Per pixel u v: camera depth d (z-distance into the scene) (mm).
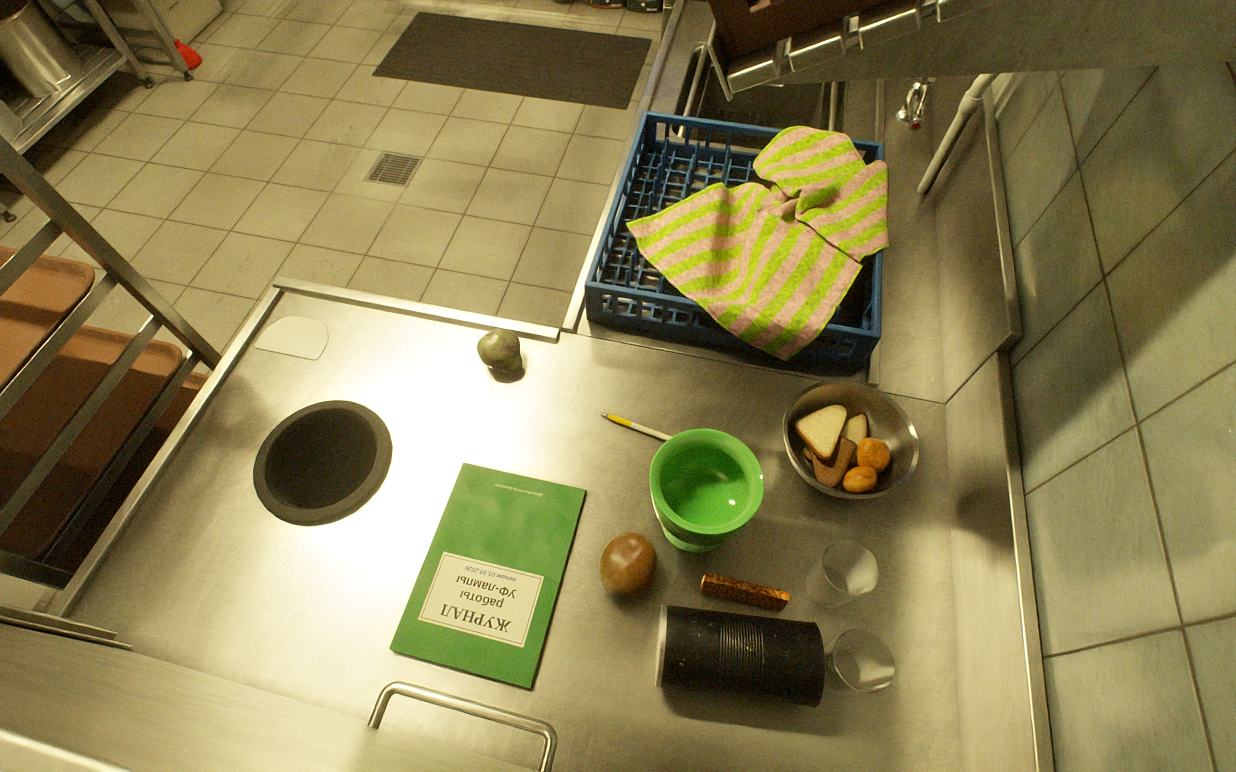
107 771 192
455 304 2249
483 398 1050
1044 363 800
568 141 2719
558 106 2851
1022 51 534
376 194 2562
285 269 2353
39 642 553
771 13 540
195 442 1016
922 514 931
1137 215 677
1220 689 471
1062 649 656
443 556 900
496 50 3081
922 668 821
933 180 1259
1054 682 658
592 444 1001
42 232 843
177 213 2524
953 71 561
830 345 1095
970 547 849
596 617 862
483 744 784
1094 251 741
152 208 2542
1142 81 715
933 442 993
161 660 804
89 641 773
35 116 2601
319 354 1101
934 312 1129
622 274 1190
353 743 455
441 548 906
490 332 1057
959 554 876
